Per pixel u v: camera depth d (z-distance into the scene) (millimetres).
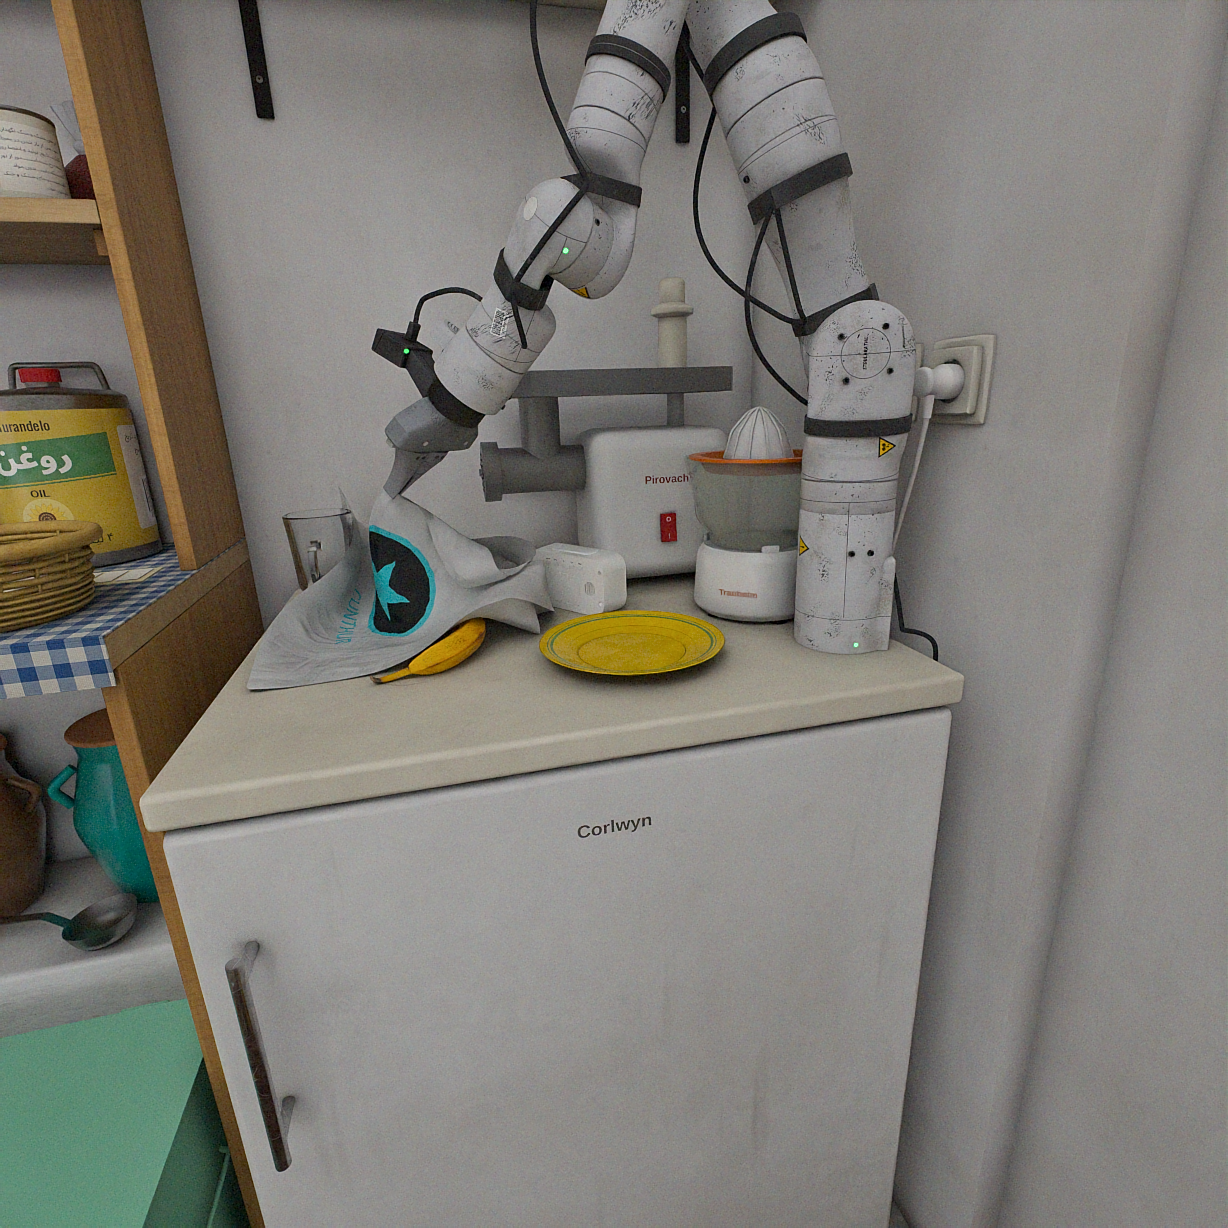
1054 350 569
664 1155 701
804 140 570
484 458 879
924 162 690
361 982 552
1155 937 579
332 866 518
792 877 640
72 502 781
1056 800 630
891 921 690
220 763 510
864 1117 767
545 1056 623
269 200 883
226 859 495
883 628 681
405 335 688
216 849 491
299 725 567
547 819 554
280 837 501
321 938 532
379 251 930
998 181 606
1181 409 515
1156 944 579
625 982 623
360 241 921
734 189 1025
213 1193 732
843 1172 785
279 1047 550
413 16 868
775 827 618
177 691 693
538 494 1078
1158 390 530
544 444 900
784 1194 769
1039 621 612
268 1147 574
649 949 620
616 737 547
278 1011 541
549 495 1082
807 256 634
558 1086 638
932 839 673
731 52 569
